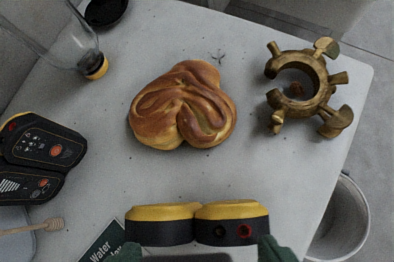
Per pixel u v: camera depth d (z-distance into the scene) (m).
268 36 0.371
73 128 0.383
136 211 0.191
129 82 0.390
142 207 0.193
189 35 0.397
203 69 0.327
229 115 0.313
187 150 0.338
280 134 0.322
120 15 0.418
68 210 0.341
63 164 0.331
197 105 0.308
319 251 0.730
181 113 0.307
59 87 0.416
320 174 0.296
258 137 0.326
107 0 0.452
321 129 0.302
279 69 0.311
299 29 1.191
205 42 0.387
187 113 0.303
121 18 0.440
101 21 0.436
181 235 0.184
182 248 0.299
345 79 0.283
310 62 0.305
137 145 0.353
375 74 1.047
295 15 0.592
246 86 0.351
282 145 0.317
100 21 0.436
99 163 0.356
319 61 0.306
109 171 0.349
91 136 0.372
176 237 0.181
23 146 0.253
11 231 0.253
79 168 0.359
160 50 0.398
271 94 0.304
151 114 0.310
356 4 0.463
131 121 0.323
